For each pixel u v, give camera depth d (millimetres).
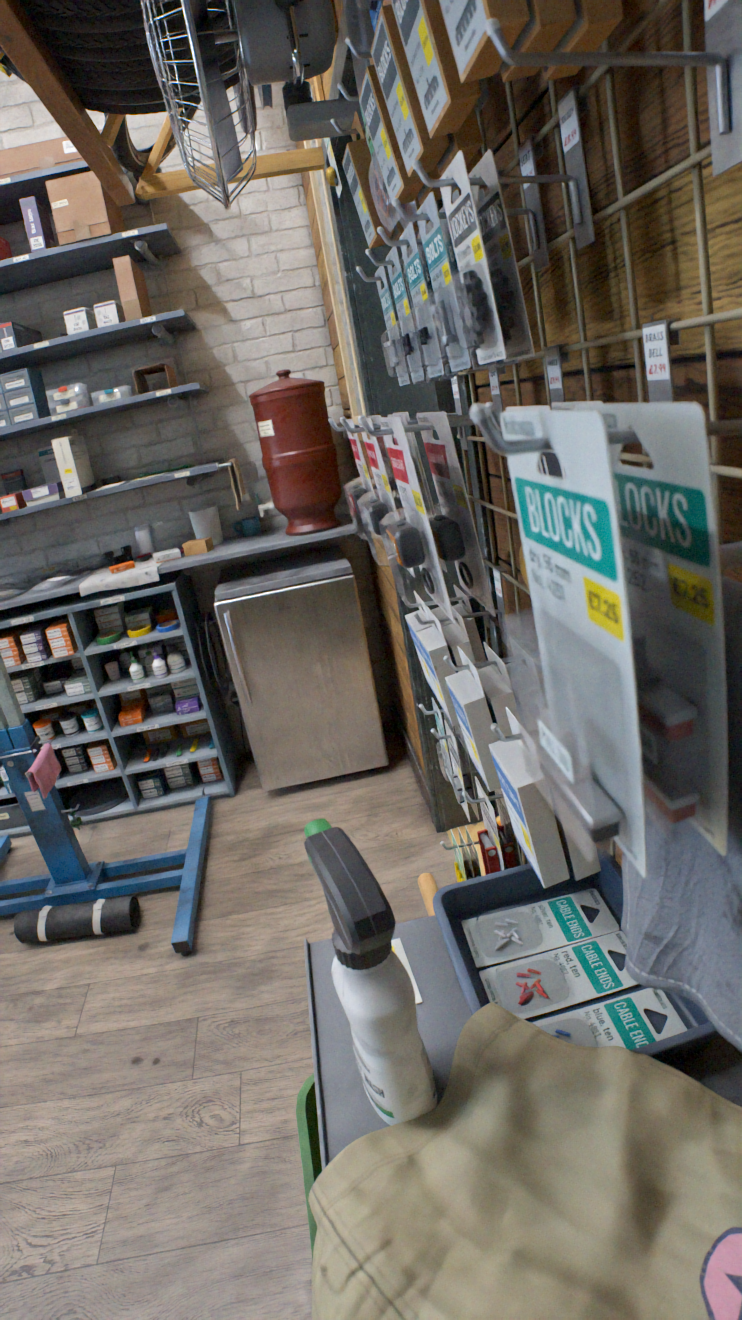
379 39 389
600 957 494
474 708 616
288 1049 1466
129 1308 978
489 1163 346
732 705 228
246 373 2429
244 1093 1365
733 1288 269
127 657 2543
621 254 420
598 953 498
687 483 184
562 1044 408
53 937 1896
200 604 2697
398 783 2507
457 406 776
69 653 2310
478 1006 439
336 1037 472
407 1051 375
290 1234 1064
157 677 2414
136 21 806
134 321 2012
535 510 234
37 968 1819
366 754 2531
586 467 182
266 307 2359
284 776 2513
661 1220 305
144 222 2194
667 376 341
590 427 171
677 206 347
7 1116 1354
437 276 459
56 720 2633
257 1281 996
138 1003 1656
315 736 2476
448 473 490
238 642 2317
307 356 2441
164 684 2583
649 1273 287
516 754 512
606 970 481
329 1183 354
